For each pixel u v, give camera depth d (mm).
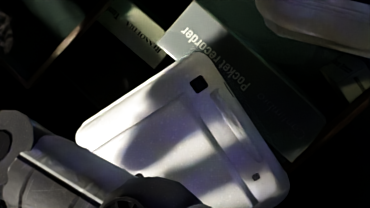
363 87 695
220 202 336
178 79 324
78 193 141
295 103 478
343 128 623
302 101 476
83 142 342
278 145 488
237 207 336
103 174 145
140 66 868
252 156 332
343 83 695
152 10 811
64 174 146
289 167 614
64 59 877
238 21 835
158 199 132
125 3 726
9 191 152
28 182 148
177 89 325
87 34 863
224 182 332
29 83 618
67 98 817
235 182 332
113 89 882
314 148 606
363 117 618
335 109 856
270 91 477
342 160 633
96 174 145
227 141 330
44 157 152
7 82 699
